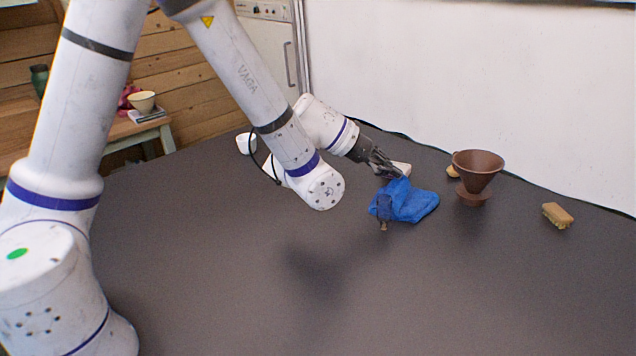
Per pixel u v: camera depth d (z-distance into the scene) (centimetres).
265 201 123.8
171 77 226.4
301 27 172.5
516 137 123.0
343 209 117.6
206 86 242.3
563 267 92.6
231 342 81.1
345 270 96.2
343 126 101.3
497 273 92.3
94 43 68.9
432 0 125.3
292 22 171.7
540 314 82.0
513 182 123.8
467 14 118.0
